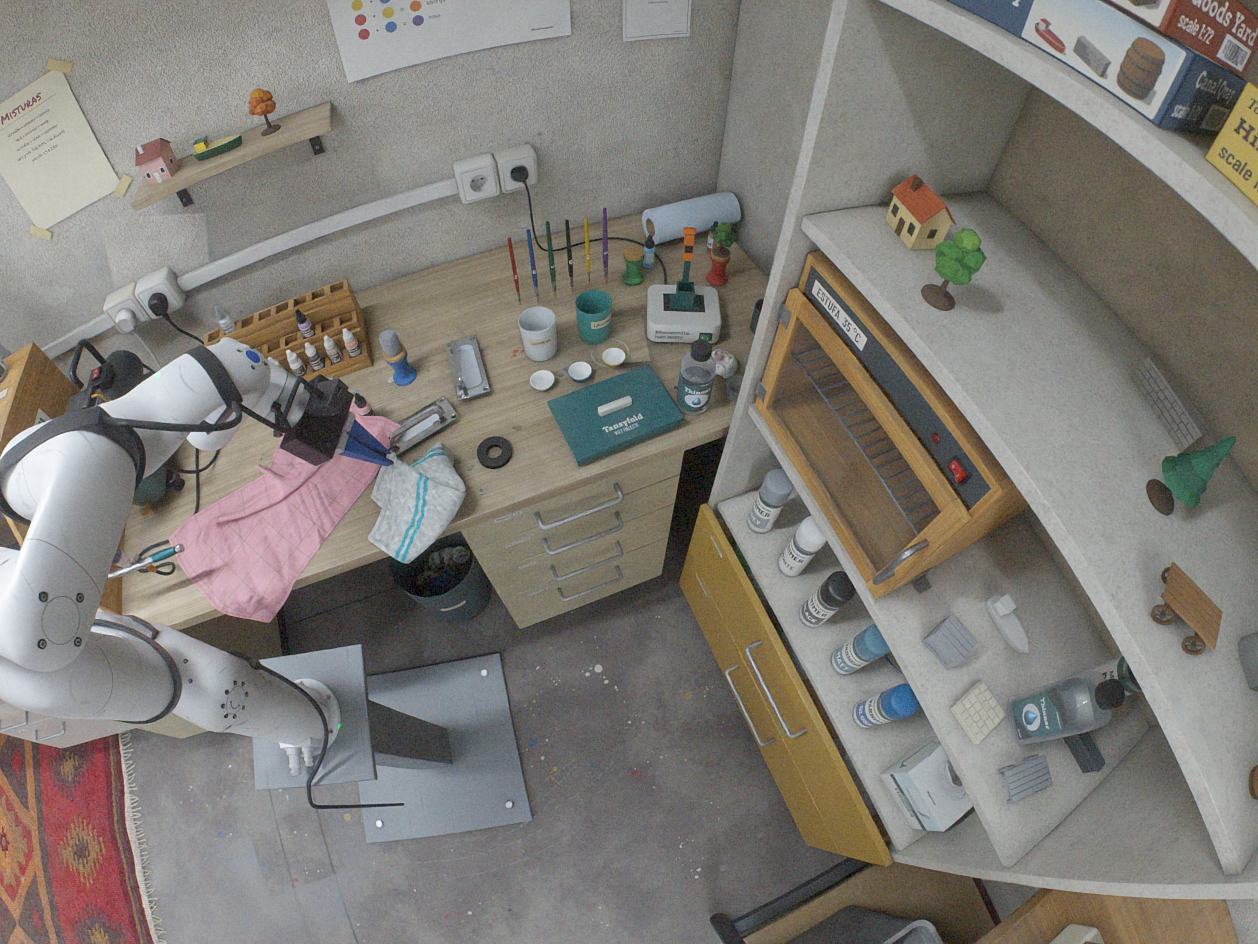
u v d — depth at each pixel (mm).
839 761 872
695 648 1510
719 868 1197
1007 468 410
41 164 576
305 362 1008
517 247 1227
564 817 1264
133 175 704
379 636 1497
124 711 375
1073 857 420
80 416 313
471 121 957
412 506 837
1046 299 511
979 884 1045
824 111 451
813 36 800
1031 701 552
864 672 938
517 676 1458
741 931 1006
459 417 972
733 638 1214
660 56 983
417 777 1286
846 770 863
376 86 819
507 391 1004
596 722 1399
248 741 1299
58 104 526
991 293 507
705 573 1259
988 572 703
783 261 610
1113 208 464
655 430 936
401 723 1044
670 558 1651
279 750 722
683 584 1489
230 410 506
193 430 383
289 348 972
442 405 967
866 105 458
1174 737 280
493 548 1019
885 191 570
